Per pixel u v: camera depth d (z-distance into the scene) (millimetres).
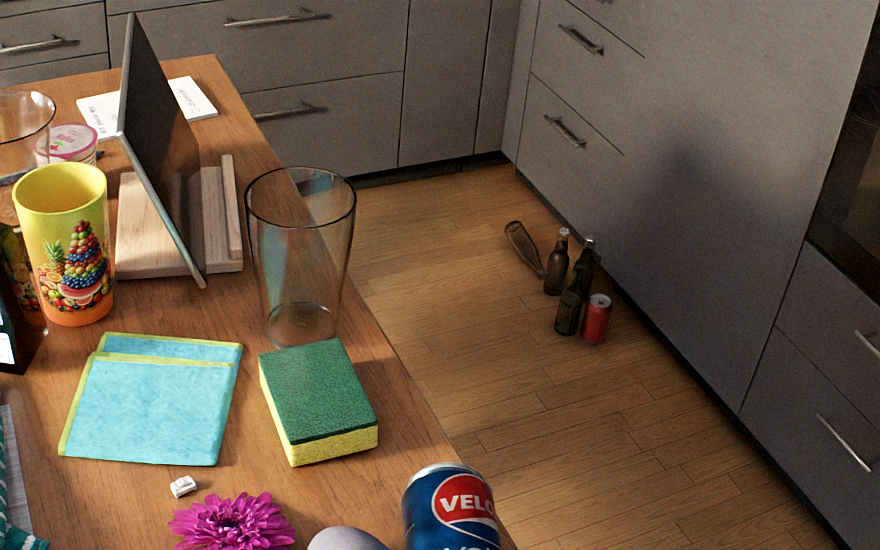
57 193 824
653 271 2341
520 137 2870
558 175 2706
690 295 2220
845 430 1814
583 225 2637
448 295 2578
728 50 1926
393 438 759
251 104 2541
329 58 2556
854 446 1796
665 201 2240
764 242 1947
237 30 2397
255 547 640
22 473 698
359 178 2918
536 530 1981
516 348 2429
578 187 2622
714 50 1966
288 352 783
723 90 1969
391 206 2890
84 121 1117
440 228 2817
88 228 777
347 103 2665
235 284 896
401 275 2631
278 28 2441
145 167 784
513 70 2817
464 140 2912
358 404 739
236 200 957
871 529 1778
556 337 2472
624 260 2450
